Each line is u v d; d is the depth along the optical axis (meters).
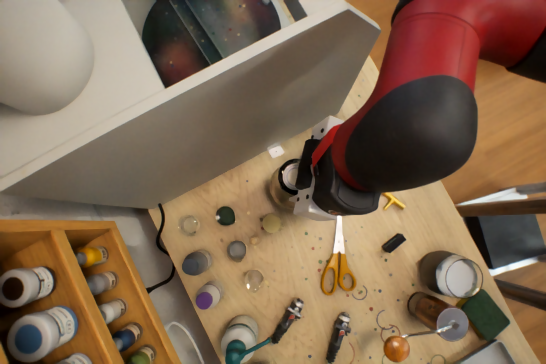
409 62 0.295
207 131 0.484
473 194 1.625
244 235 0.780
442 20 0.296
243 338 0.654
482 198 1.485
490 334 0.716
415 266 0.764
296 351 0.755
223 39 0.781
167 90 0.347
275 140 0.740
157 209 0.790
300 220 0.780
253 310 0.765
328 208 0.400
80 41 0.325
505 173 1.629
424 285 0.760
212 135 0.510
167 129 0.412
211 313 0.767
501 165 1.633
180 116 0.396
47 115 0.348
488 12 0.303
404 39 0.308
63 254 0.350
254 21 0.784
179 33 0.785
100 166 0.416
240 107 0.461
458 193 1.627
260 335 0.760
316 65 0.454
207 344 0.838
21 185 0.355
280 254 0.774
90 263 0.436
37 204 0.479
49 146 0.345
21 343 0.299
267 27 0.781
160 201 0.747
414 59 0.293
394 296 0.760
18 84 0.284
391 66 0.308
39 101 0.319
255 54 0.348
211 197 0.790
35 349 0.298
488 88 1.668
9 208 0.420
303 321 0.760
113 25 0.355
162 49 0.783
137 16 0.821
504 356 0.737
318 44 0.397
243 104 0.456
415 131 0.269
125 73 0.350
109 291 0.479
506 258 1.351
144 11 0.822
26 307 0.353
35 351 0.298
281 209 0.783
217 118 0.457
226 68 0.348
